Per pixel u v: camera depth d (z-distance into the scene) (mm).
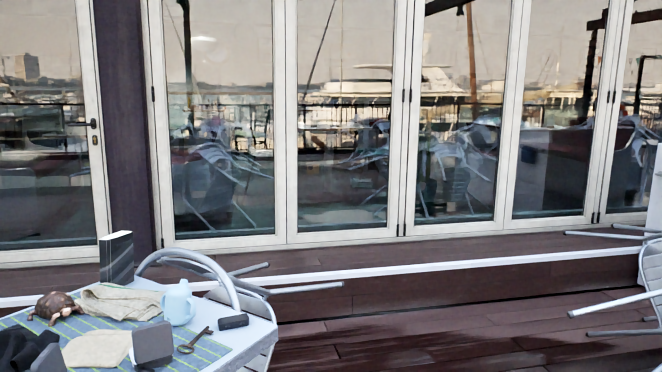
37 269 2799
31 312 1298
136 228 2837
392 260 3004
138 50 2645
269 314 1688
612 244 3356
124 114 2694
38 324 1275
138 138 2737
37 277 2683
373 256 3072
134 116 2709
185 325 1287
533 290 3128
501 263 3021
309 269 2843
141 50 2662
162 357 1070
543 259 3090
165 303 1272
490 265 3004
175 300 1255
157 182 2904
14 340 1128
